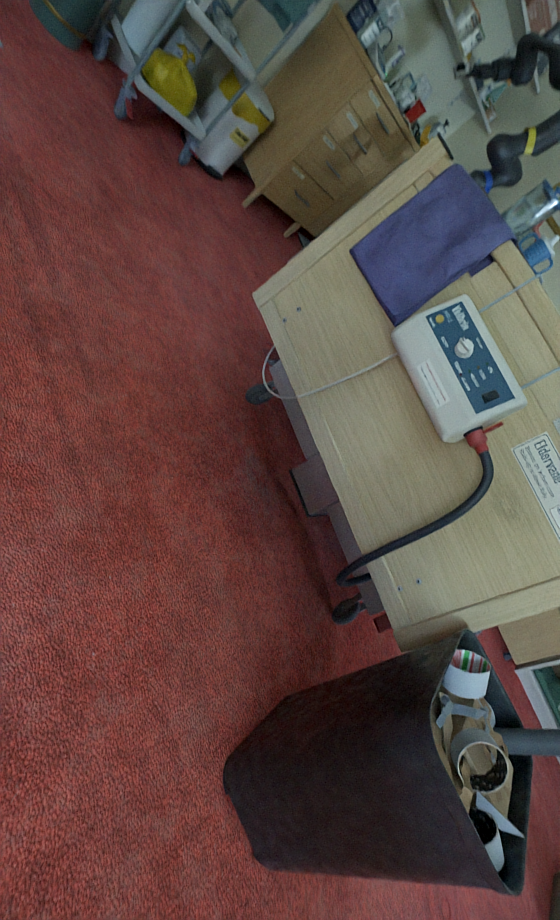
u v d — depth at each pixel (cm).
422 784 72.3
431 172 110.6
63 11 177.8
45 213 134.4
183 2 169.5
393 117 256.7
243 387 176.0
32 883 68.3
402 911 120.7
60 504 98.2
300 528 163.4
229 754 102.4
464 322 100.0
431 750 70.6
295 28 189.7
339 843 82.9
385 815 76.8
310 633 142.2
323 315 126.9
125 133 193.8
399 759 74.0
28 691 78.5
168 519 119.2
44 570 89.5
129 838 80.3
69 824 74.7
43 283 121.9
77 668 86.2
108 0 197.3
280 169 243.3
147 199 183.5
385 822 77.0
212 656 110.7
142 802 84.4
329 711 94.9
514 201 302.2
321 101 230.2
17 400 101.1
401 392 114.9
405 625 113.1
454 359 98.7
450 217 106.1
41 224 131.1
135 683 93.4
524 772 93.4
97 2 179.0
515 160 217.2
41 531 92.5
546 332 97.1
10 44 158.7
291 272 131.6
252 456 160.4
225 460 148.0
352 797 79.8
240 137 232.2
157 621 103.6
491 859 73.7
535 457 98.7
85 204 151.0
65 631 87.5
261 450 166.4
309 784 84.3
